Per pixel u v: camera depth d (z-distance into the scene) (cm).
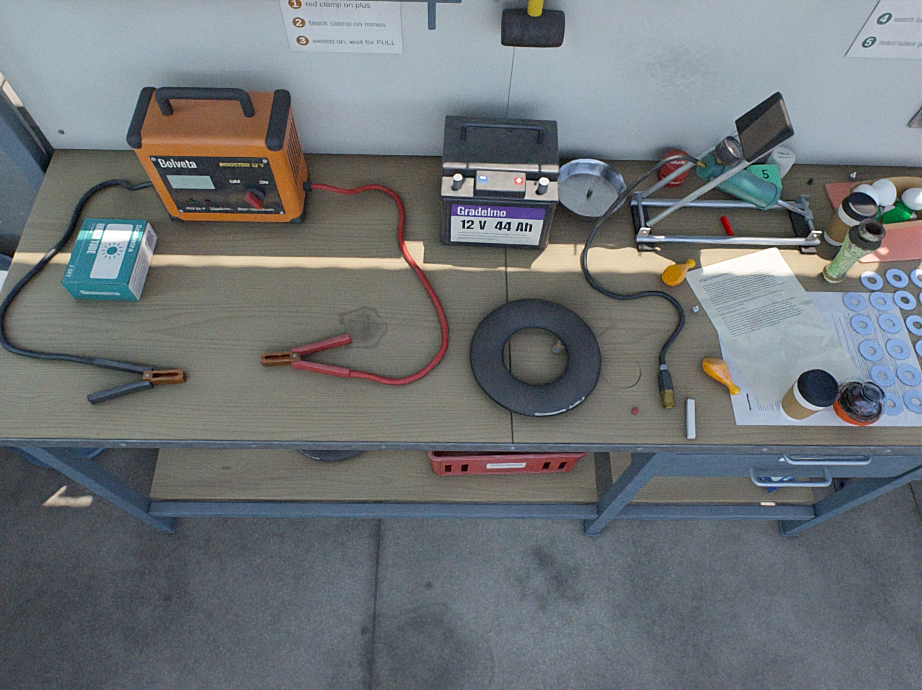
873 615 186.7
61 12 112.4
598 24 114.8
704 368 118.7
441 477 179.5
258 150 113.9
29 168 139.4
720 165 119.9
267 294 125.4
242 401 115.2
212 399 115.2
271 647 178.2
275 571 187.4
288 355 118.8
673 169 136.5
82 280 119.2
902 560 194.1
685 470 142.5
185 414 113.7
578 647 180.6
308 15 112.9
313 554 189.9
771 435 115.2
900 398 119.2
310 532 192.7
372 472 179.6
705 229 135.9
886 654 182.0
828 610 187.0
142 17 113.3
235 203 125.7
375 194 137.6
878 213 136.8
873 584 190.7
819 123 134.7
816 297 128.9
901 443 115.3
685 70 123.3
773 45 118.5
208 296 124.8
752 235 135.6
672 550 193.5
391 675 176.0
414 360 119.9
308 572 187.5
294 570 187.7
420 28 115.4
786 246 134.6
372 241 131.9
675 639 182.3
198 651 177.2
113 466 200.0
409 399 116.3
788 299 128.4
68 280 119.1
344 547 191.1
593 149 141.2
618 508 168.9
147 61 121.2
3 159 147.5
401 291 126.7
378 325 123.1
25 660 174.8
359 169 140.6
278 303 124.6
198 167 117.1
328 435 112.8
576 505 178.9
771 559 193.1
